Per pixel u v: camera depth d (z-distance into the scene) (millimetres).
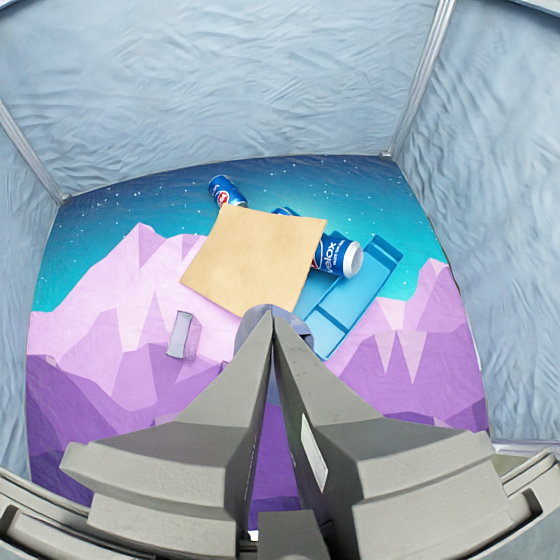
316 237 457
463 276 576
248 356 73
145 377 485
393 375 505
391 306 574
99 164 643
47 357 473
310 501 51
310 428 51
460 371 502
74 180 662
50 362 469
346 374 507
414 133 656
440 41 378
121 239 631
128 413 446
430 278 610
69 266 590
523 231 356
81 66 350
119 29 312
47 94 369
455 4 275
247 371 66
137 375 485
